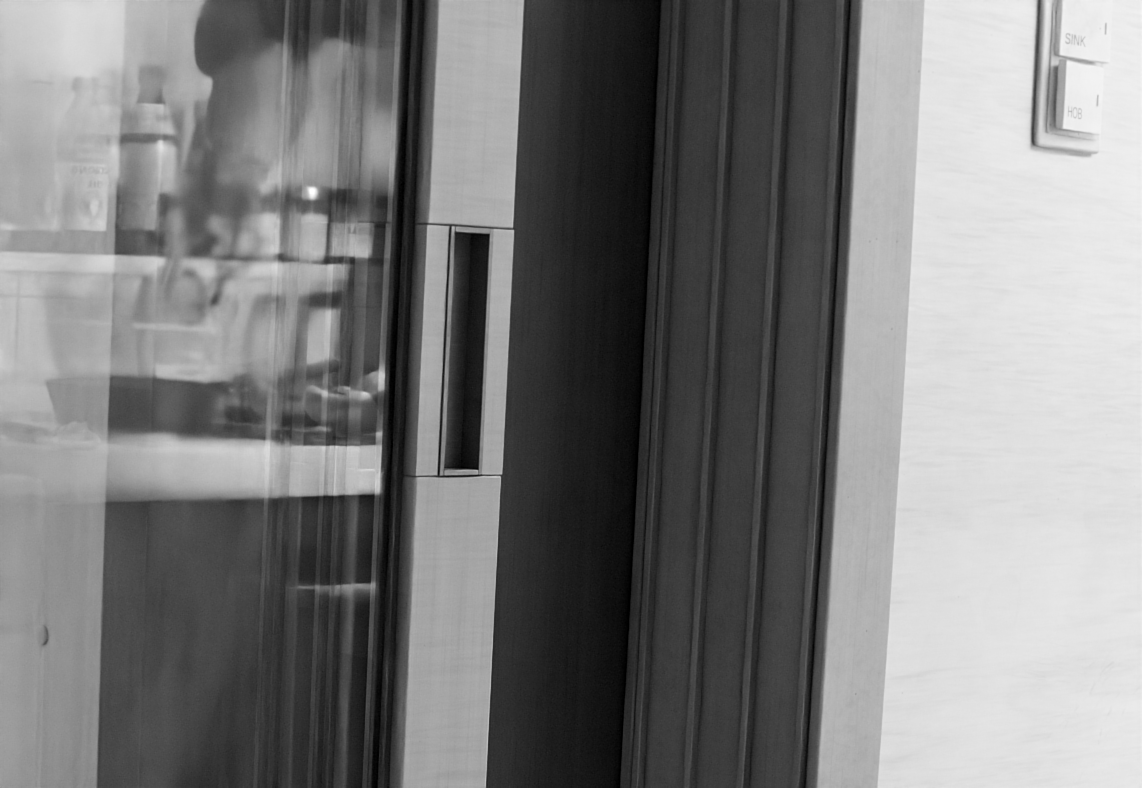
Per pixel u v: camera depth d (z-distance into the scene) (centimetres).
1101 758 203.9
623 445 189.4
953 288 184.5
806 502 180.0
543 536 185.6
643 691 190.7
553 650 187.8
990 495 190.3
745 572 184.1
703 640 187.0
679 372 186.9
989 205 185.8
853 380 177.4
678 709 189.3
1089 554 199.2
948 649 189.6
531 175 180.2
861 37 173.3
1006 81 185.3
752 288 181.8
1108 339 197.1
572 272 183.9
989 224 186.1
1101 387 197.3
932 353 183.9
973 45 182.4
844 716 181.6
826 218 176.0
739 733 185.6
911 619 186.4
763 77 179.6
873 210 176.3
